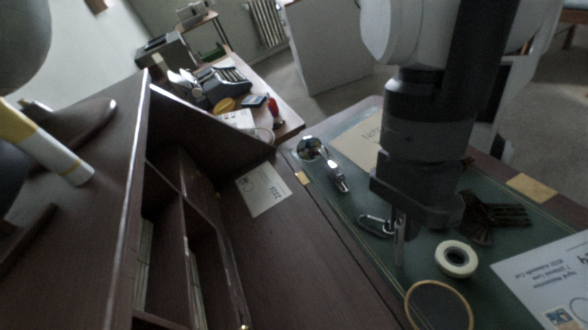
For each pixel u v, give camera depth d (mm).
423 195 265
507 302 344
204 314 399
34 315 153
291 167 670
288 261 487
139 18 2649
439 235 432
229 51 2523
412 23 190
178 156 547
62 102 676
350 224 499
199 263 479
